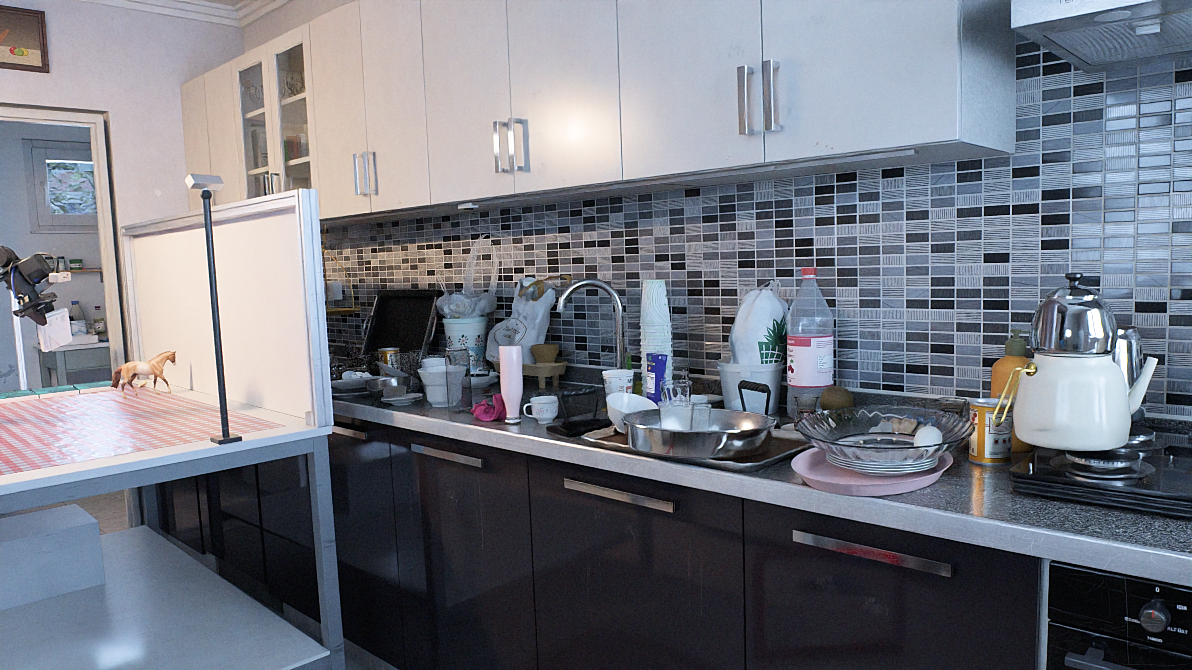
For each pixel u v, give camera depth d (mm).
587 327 2576
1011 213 1685
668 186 2181
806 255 2024
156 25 3749
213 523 3315
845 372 1982
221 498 3225
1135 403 1287
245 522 3081
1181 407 1510
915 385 1865
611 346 2513
